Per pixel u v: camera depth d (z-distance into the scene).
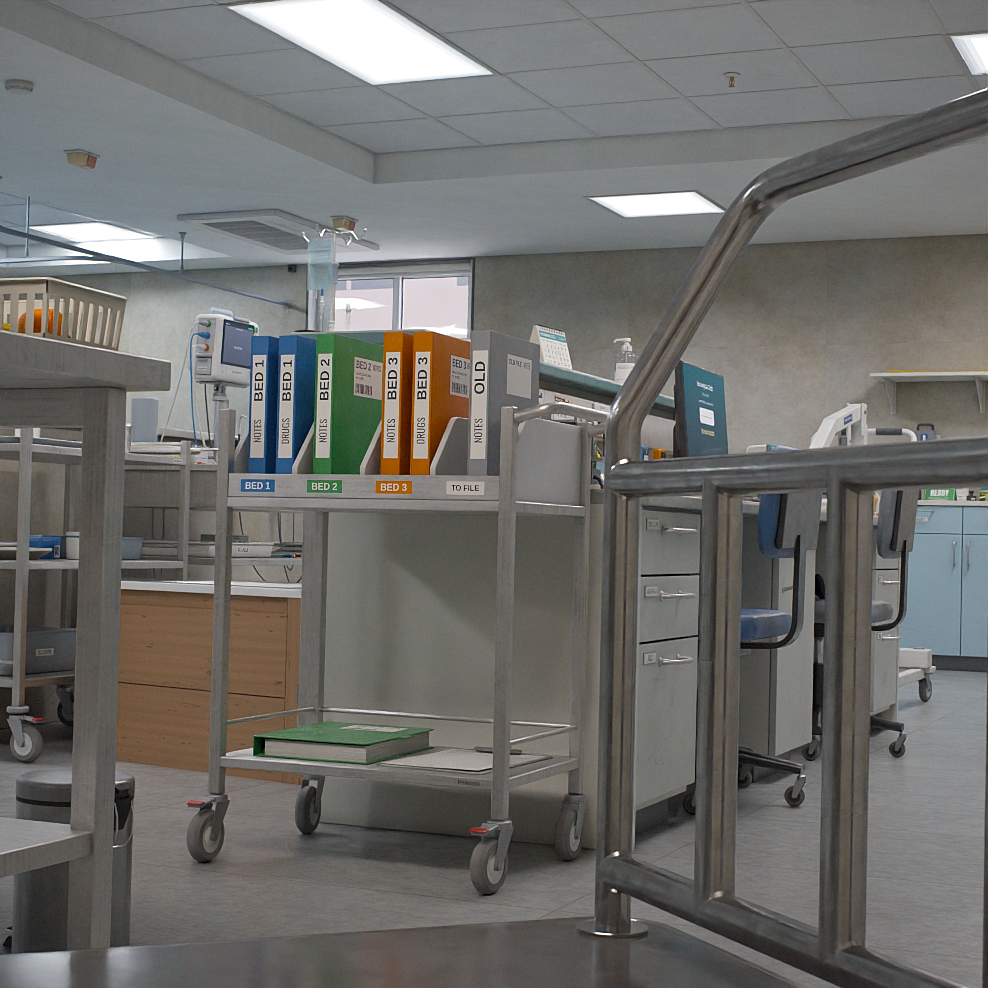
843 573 1.195
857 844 1.191
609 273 10.675
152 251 11.519
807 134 7.975
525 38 6.750
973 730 6.223
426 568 3.788
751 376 10.301
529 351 3.426
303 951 1.422
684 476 1.399
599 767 1.524
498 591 3.170
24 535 4.765
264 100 7.817
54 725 5.656
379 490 3.275
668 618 3.809
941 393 9.863
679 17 6.434
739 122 8.005
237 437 6.700
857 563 1.194
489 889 3.112
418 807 3.776
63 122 7.674
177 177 8.803
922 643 9.362
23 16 6.334
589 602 3.637
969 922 2.991
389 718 3.811
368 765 3.313
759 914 1.288
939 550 9.343
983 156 7.889
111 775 2.238
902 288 9.970
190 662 4.680
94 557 2.224
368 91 7.614
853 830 1.190
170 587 4.726
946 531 9.332
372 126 8.258
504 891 3.159
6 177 8.907
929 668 7.266
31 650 4.949
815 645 5.480
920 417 9.905
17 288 2.147
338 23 6.605
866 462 1.167
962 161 8.001
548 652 3.670
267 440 3.434
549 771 3.360
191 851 3.334
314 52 7.009
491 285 10.984
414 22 6.556
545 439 3.350
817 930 1.229
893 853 3.655
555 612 3.666
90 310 2.315
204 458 5.819
